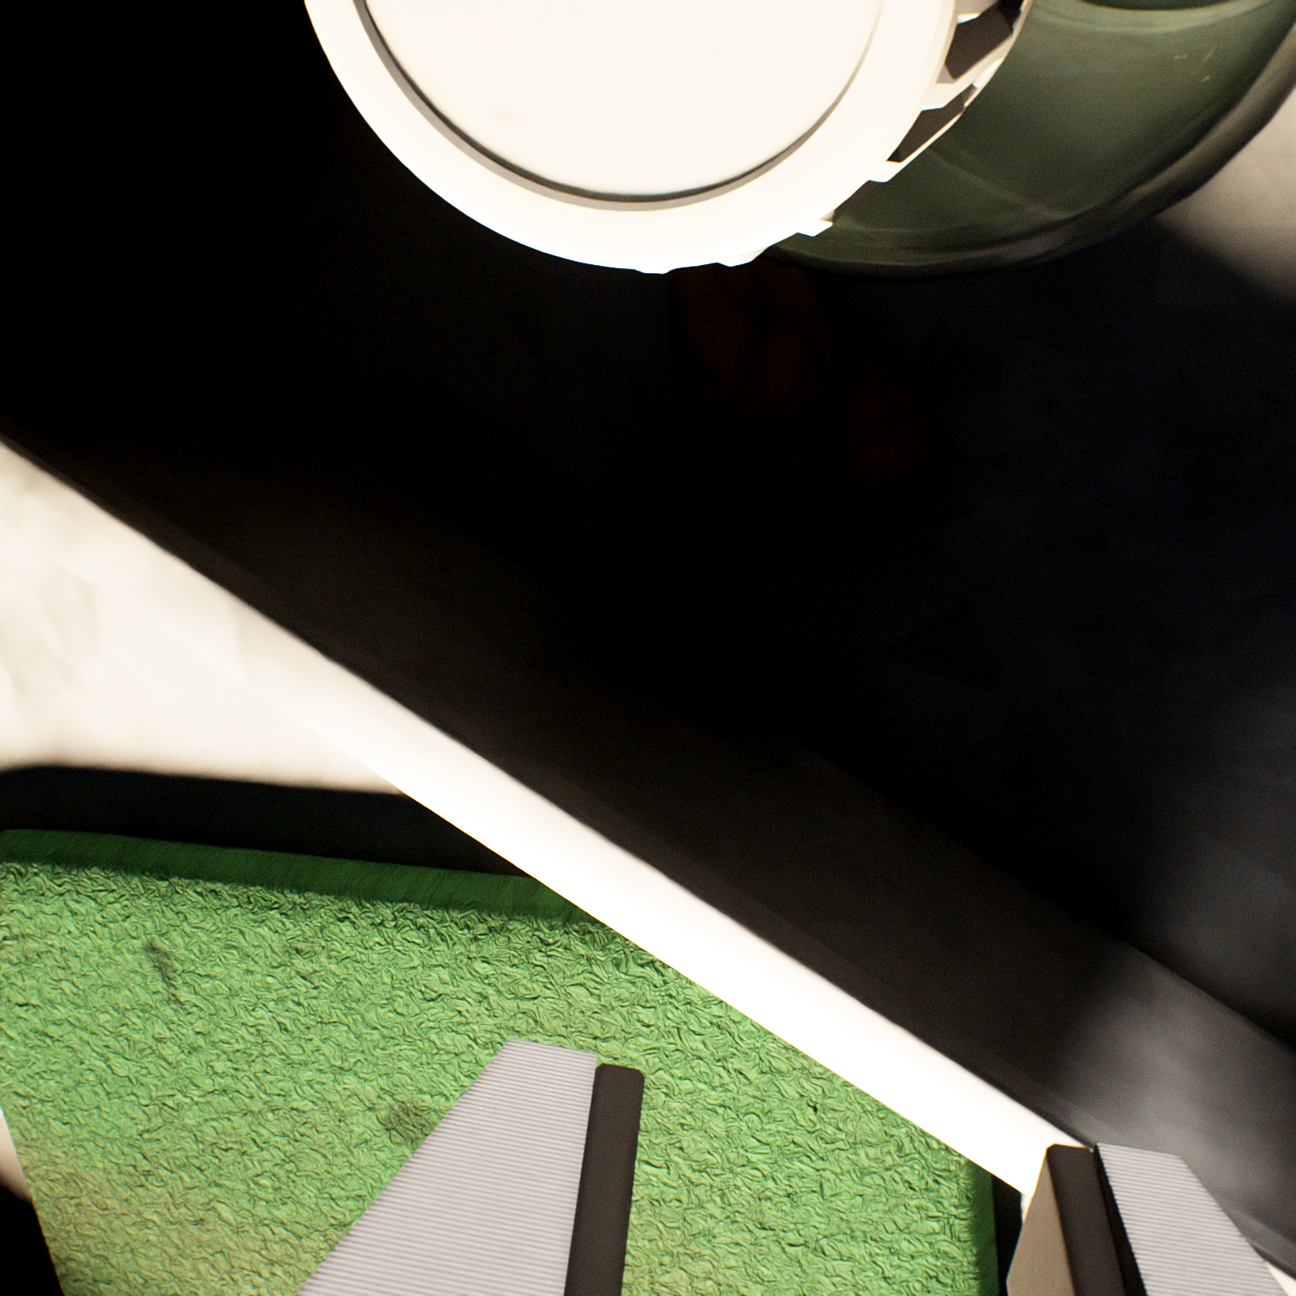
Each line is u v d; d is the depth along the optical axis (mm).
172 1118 313
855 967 219
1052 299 225
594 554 261
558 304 248
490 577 254
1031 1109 214
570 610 255
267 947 290
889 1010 216
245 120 254
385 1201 75
